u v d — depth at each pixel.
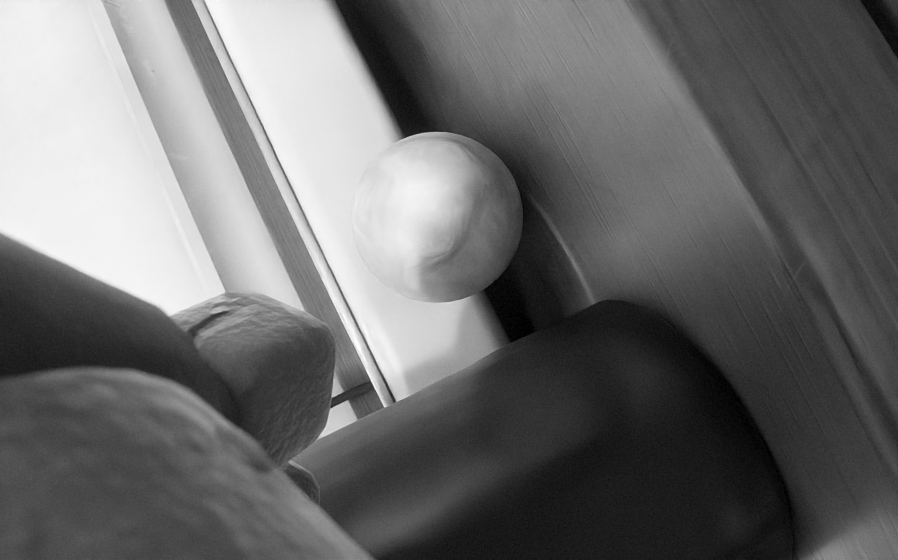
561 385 0.110
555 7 0.103
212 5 0.197
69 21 0.593
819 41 0.082
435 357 0.185
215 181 0.558
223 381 0.064
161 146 0.546
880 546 0.085
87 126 0.577
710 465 0.100
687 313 0.109
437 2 0.153
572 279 0.156
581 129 0.115
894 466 0.076
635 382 0.107
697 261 0.099
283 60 0.194
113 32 0.561
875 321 0.076
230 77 0.197
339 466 0.114
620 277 0.129
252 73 0.194
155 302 0.555
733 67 0.080
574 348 0.116
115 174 0.571
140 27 0.577
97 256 0.559
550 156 0.134
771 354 0.091
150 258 0.561
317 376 0.072
